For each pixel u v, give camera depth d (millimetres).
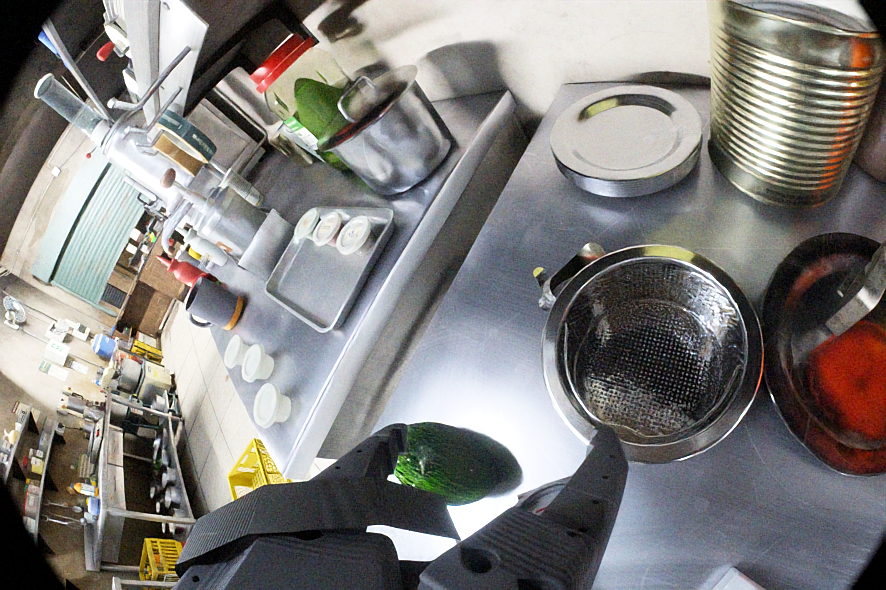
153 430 2695
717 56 170
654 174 252
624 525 178
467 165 476
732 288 155
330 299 462
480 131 479
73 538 875
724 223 232
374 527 267
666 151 268
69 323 2790
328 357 409
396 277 431
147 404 2679
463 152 467
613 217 295
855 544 75
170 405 2775
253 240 546
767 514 128
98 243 3321
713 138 241
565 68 410
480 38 426
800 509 115
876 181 147
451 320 337
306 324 470
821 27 76
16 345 1571
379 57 554
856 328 135
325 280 492
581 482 68
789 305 171
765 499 134
